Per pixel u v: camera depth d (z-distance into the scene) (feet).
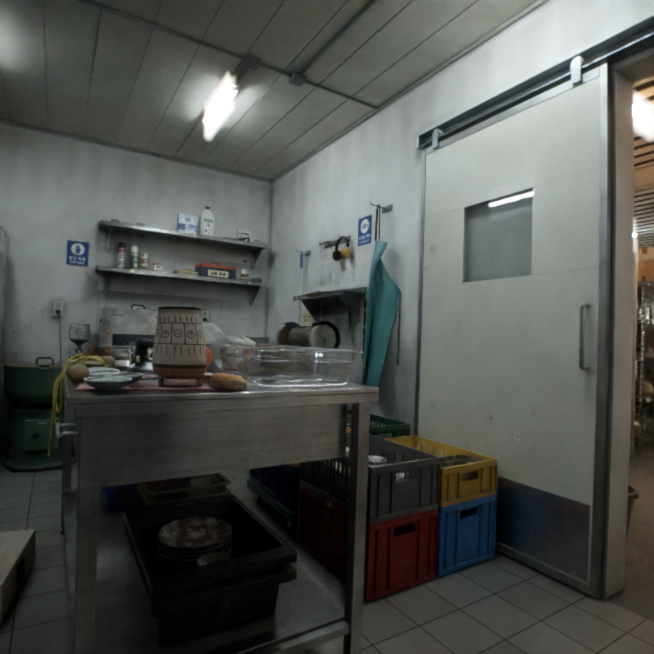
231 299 14.347
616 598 5.588
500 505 6.800
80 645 2.818
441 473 6.049
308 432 3.902
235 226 14.418
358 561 3.987
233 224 14.383
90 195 12.200
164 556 4.259
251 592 3.947
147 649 3.509
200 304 13.819
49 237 11.685
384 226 9.797
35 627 4.638
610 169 5.688
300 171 13.360
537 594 5.665
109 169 12.451
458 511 6.196
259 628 3.843
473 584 5.882
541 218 6.432
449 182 8.004
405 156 9.291
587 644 4.689
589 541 5.642
